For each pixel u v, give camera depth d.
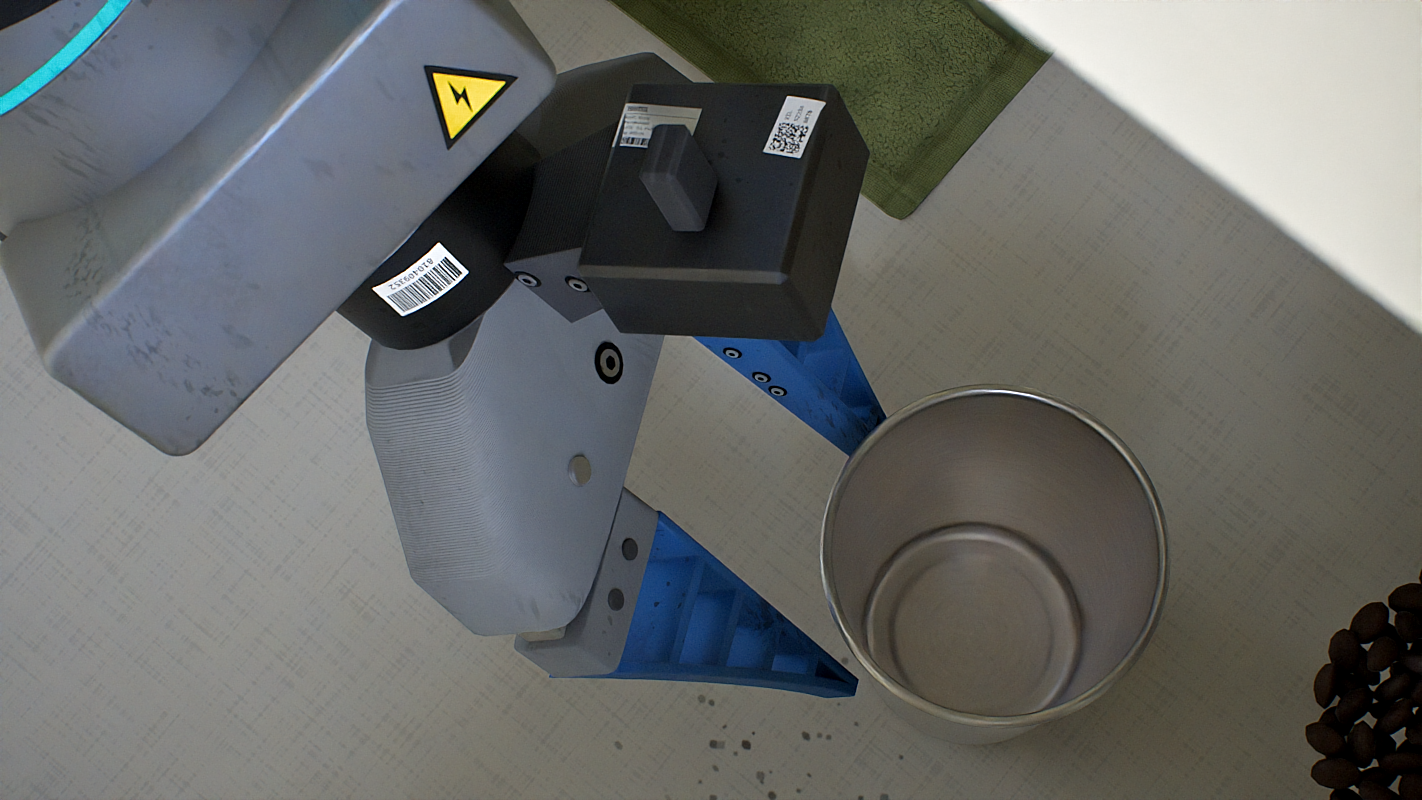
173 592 0.801
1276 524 0.805
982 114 0.833
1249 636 0.797
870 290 0.823
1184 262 0.825
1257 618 0.799
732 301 0.610
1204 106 0.204
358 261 0.576
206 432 0.583
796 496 0.807
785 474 0.809
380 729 0.791
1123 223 0.828
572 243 0.625
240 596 0.800
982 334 0.819
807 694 0.793
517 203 0.641
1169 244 0.826
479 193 0.634
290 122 0.556
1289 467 0.810
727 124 0.620
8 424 0.813
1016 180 0.831
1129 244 0.826
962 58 0.838
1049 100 0.837
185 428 0.581
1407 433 0.812
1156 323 0.820
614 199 0.620
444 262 0.633
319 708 0.792
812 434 0.812
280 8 0.568
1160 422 0.813
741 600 0.708
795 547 0.804
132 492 0.808
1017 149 0.833
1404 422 0.813
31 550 0.803
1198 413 0.813
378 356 0.659
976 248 0.826
